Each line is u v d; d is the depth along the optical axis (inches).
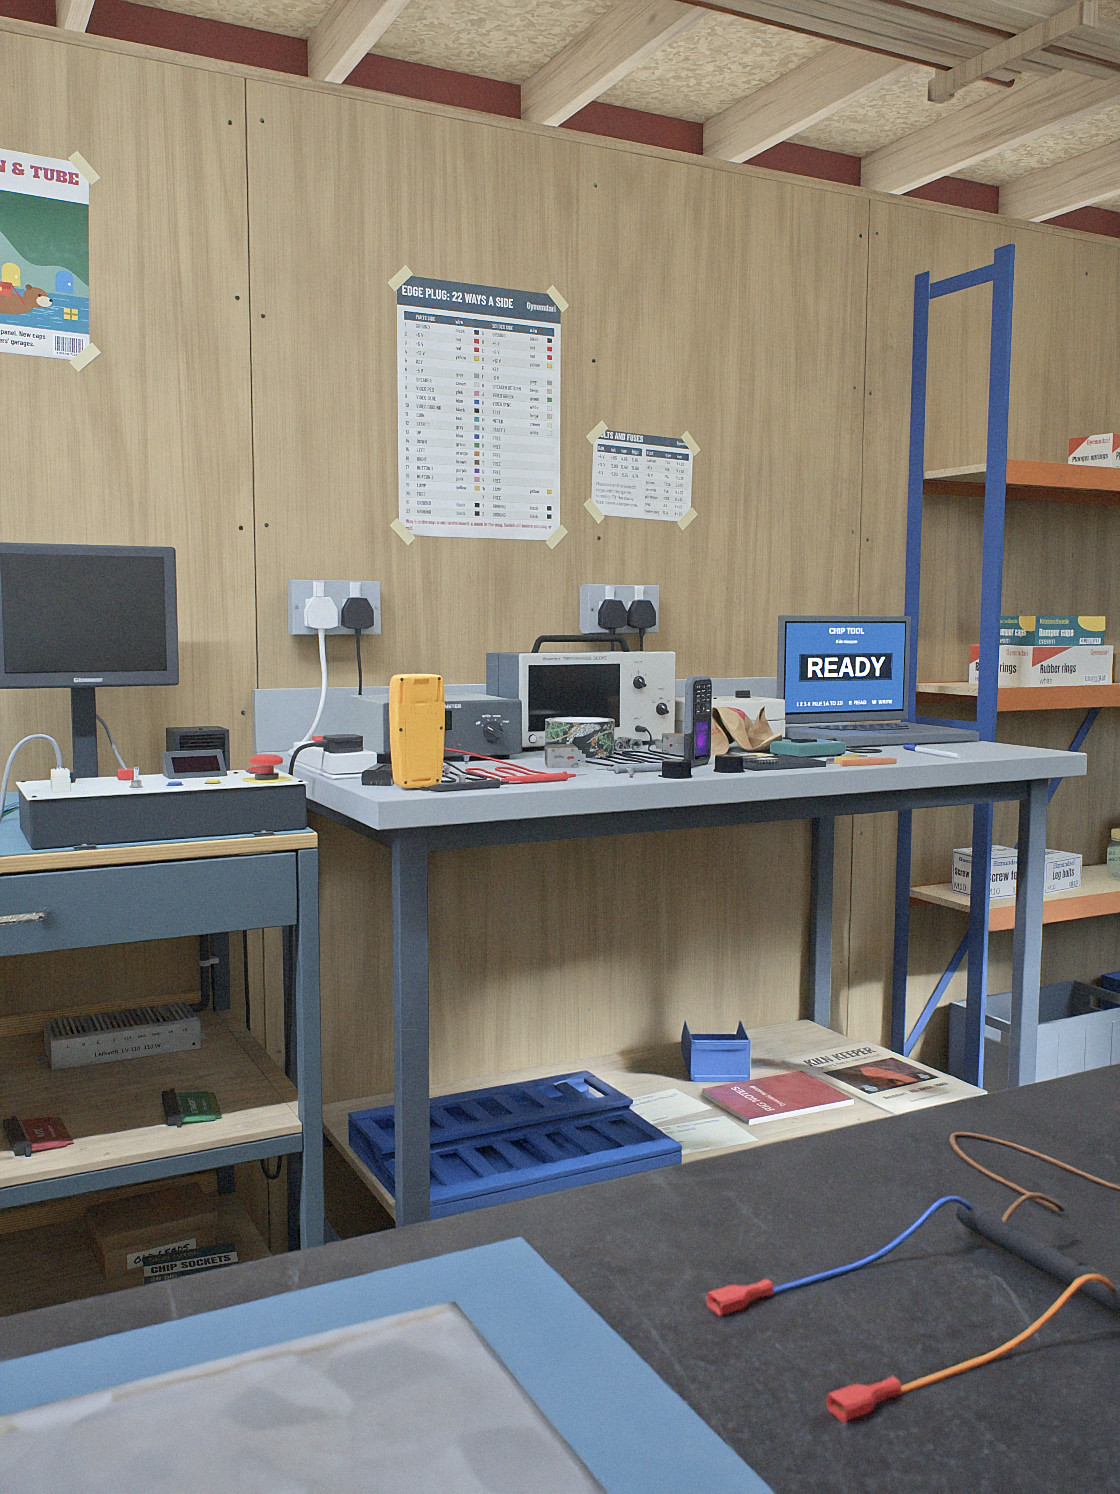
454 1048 88.58
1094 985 118.04
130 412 75.06
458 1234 17.08
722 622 95.48
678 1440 12.71
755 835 98.71
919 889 104.94
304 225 78.66
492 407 85.42
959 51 106.66
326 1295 15.39
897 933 105.81
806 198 95.40
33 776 74.47
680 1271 16.13
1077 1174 18.96
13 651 68.72
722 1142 78.31
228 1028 75.27
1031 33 102.21
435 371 83.36
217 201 76.19
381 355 81.65
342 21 115.49
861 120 145.14
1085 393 110.49
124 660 71.38
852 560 100.55
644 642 92.55
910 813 103.81
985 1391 13.66
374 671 83.39
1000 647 101.21
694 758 72.77
